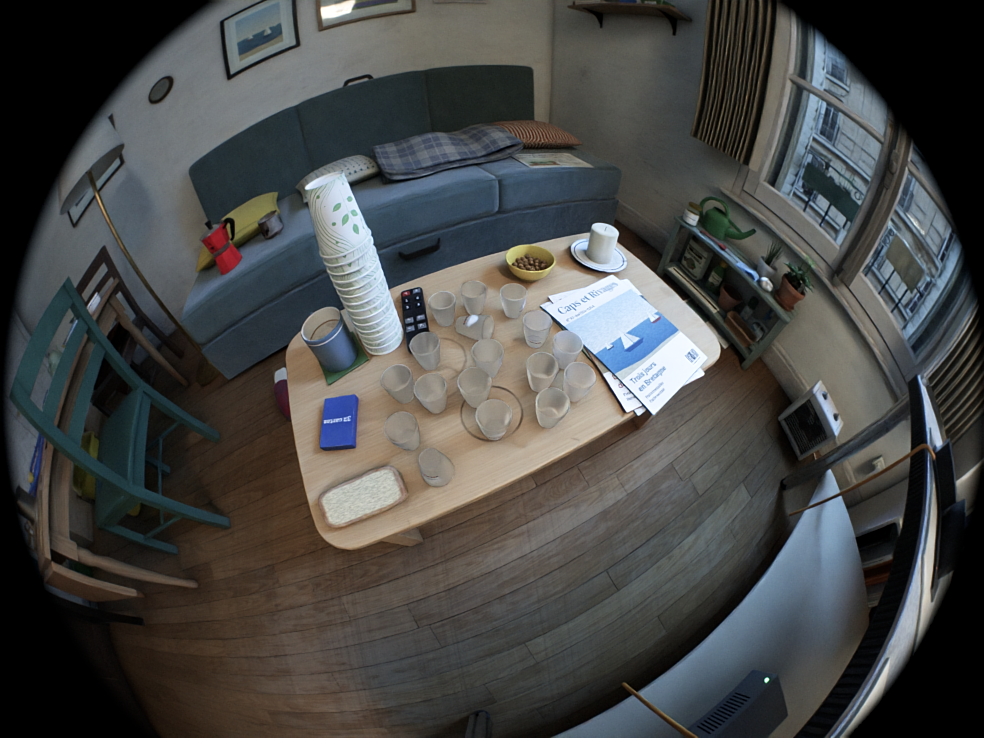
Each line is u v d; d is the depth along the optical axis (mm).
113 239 443
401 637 611
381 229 866
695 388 968
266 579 650
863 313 440
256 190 912
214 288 677
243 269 705
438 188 849
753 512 729
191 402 966
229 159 679
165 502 457
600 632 610
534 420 481
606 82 889
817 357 735
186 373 1056
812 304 679
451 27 661
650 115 863
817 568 398
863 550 408
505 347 550
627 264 681
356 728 414
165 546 557
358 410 493
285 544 717
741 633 375
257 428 908
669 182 1062
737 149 548
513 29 743
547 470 846
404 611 651
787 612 363
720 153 709
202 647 430
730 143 548
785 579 416
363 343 534
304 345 568
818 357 729
